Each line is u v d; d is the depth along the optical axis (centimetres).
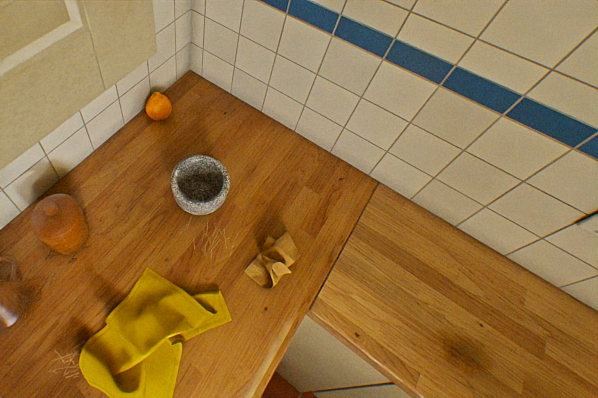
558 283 77.1
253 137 98.2
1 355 66.4
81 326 69.7
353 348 71.1
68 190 86.5
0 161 27.4
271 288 75.3
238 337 69.7
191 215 84.1
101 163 91.3
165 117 98.0
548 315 74.5
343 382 98.7
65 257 77.2
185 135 97.6
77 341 68.2
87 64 29.5
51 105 28.6
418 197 86.7
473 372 67.9
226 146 96.0
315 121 92.4
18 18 23.0
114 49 31.2
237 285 75.3
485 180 72.8
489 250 82.1
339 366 92.6
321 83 83.6
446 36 60.7
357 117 83.2
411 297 75.4
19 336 68.3
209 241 80.6
